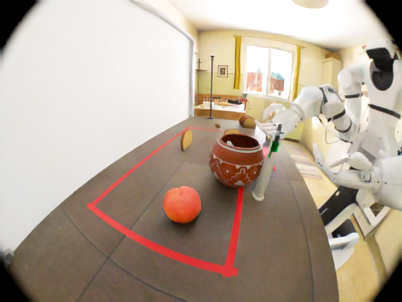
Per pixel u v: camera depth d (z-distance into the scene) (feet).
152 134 2.427
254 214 0.947
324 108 0.900
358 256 1.188
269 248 0.669
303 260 0.523
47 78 0.494
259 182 1.044
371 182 0.298
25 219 0.365
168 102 2.739
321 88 0.900
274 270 0.523
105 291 0.348
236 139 1.383
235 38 6.766
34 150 0.538
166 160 1.686
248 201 1.078
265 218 0.900
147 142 2.223
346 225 1.285
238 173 1.005
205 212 0.984
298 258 0.548
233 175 1.026
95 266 0.467
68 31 0.436
